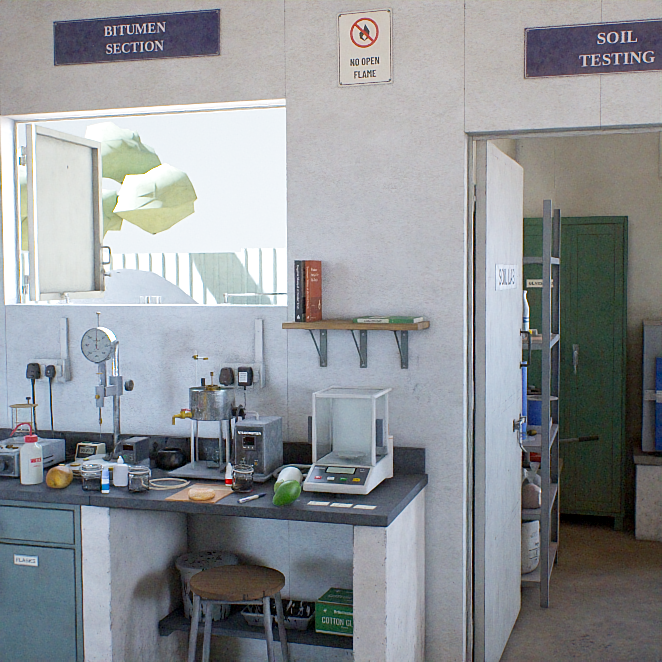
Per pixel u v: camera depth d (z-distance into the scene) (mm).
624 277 5767
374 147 3425
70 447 3814
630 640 4131
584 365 5865
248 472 3142
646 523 5654
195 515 3708
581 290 5845
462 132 3333
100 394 3378
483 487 3525
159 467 3538
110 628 3158
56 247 4230
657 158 6090
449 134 3346
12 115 3841
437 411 3414
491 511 3657
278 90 3515
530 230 5910
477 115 3315
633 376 6206
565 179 6258
